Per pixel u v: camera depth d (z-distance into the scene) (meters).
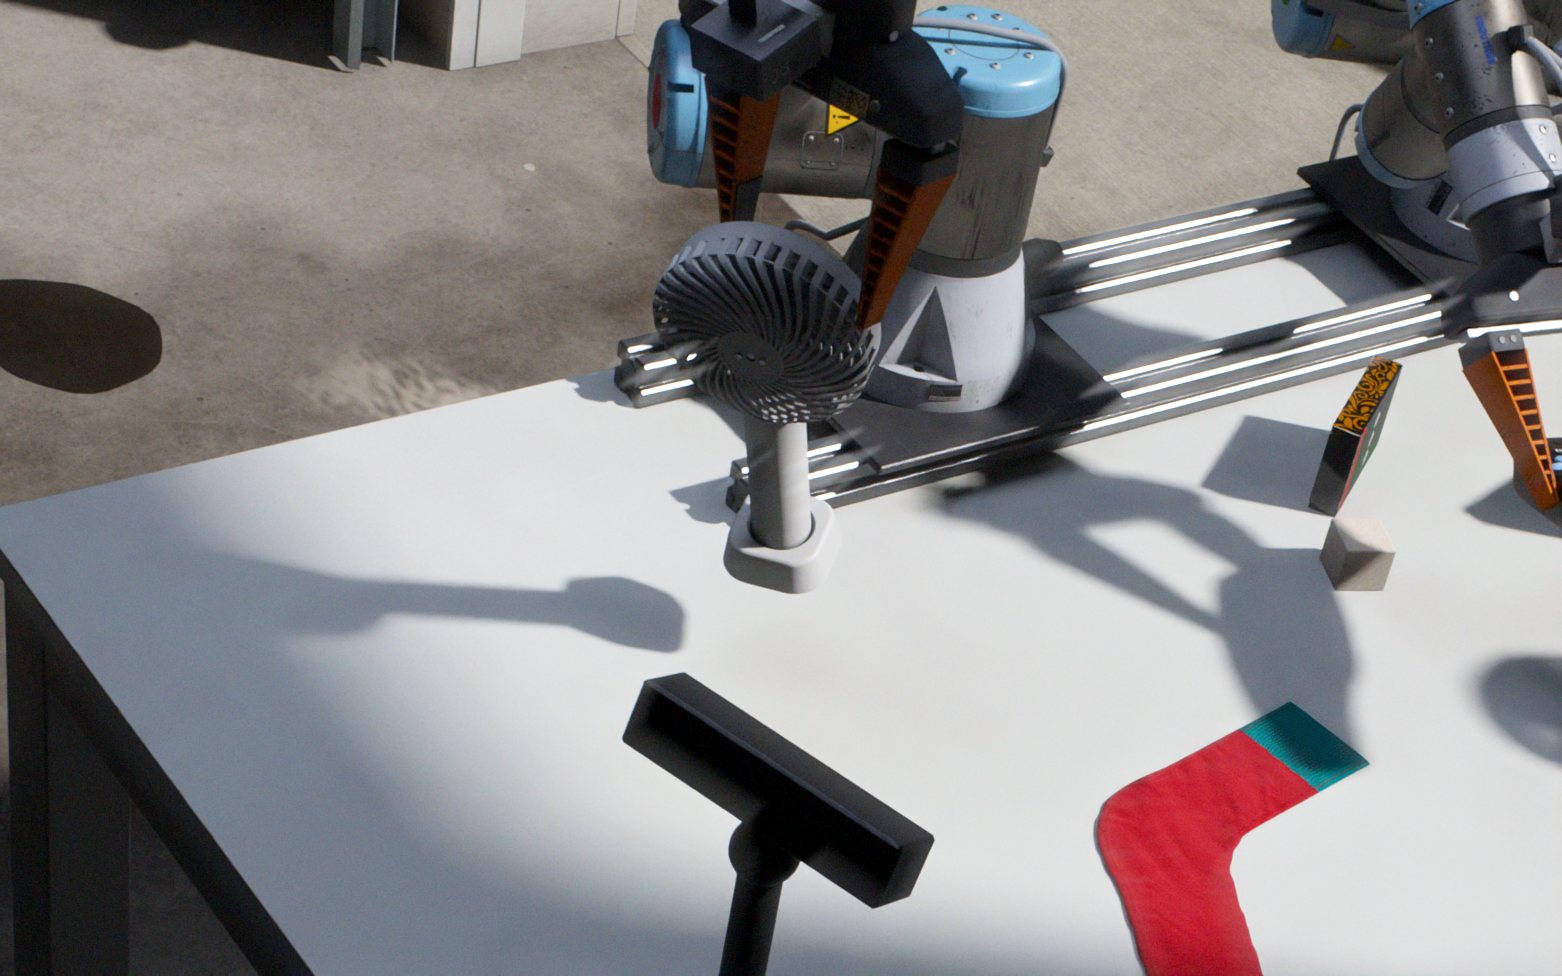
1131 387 1.994
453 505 1.822
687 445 1.908
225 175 3.301
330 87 3.457
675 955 1.610
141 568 1.729
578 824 1.662
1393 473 2.043
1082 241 2.101
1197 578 1.922
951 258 1.871
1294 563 1.953
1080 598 1.884
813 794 1.210
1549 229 1.811
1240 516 1.975
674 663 1.767
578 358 3.208
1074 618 1.870
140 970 2.521
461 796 1.658
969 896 1.686
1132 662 1.852
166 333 3.096
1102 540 1.928
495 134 3.461
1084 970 1.665
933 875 1.691
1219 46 3.937
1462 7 1.827
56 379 3.008
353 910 1.585
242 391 3.058
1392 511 2.013
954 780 1.748
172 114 3.358
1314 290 2.177
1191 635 1.882
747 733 1.229
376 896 1.595
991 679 1.815
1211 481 1.995
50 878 1.858
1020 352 1.933
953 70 1.801
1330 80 3.936
